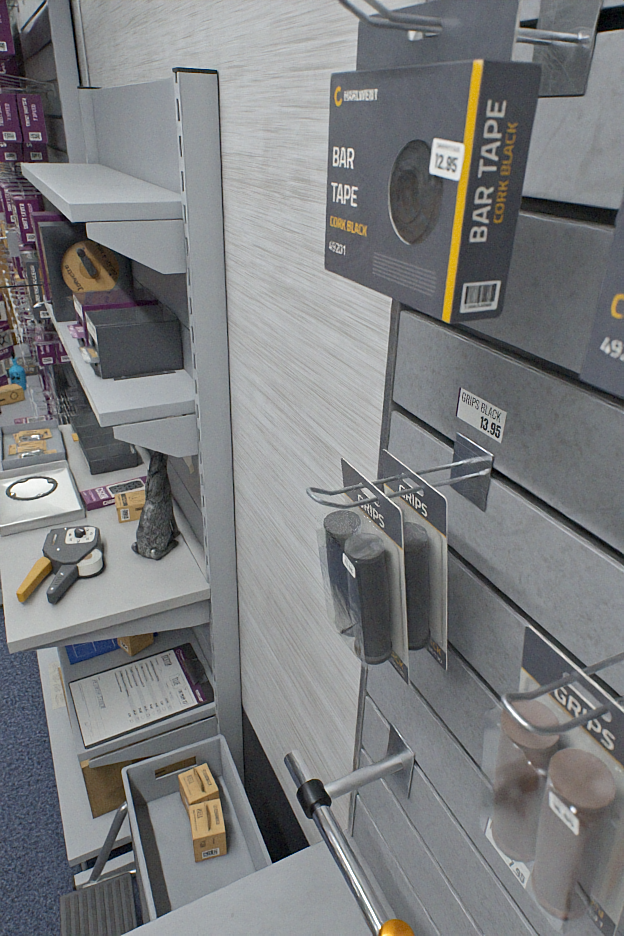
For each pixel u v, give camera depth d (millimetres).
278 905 882
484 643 570
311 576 1014
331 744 1077
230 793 1399
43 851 1774
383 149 366
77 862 1636
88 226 1001
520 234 442
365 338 724
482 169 309
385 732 793
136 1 1290
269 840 1622
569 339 421
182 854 1300
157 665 1721
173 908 1210
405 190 371
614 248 244
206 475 1268
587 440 423
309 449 927
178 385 1279
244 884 905
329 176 427
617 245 242
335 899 891
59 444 1971
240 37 875
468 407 527
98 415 1157
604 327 254
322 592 985
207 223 1057
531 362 469
